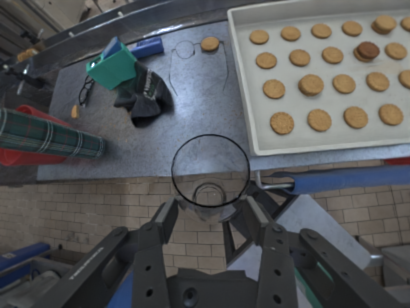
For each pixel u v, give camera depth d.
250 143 0.231
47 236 1.324
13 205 1.519
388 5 0.226
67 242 1.262
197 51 0.308
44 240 1.323
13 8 1.245
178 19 0.343
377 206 0.854
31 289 0.652
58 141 0.198
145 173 0.273
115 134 0.304
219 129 0.262
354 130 0.212
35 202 1.446
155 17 0.337
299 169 1.016
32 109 0.244
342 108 0.223
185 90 0.292
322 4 0.240
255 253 0.340
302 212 0.337
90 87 0.349
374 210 0.854
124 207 1.216
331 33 0.253
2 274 0.806
